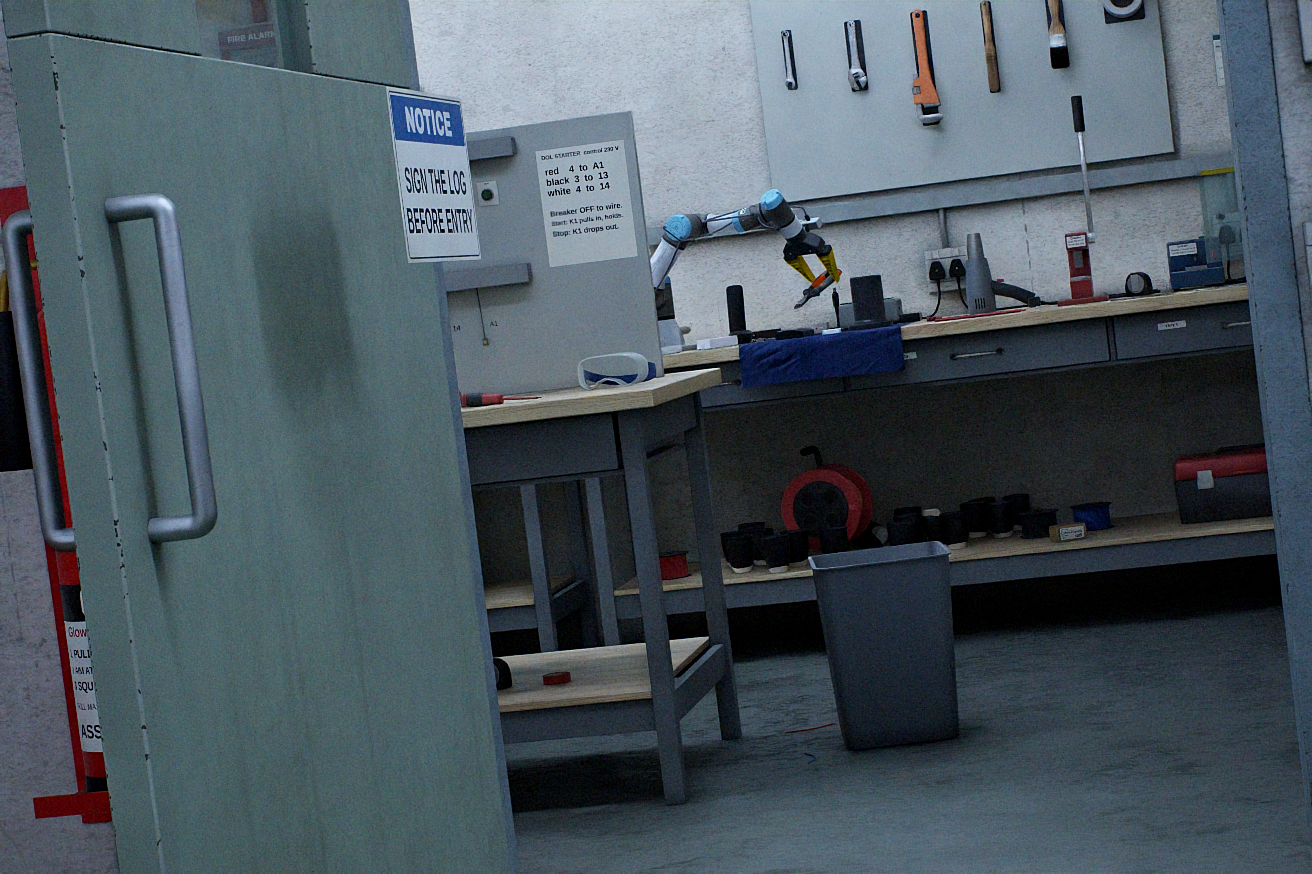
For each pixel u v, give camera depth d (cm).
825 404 822.7
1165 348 739.5
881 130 811.5
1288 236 307.6
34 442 235.9
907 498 820.3
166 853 230.9
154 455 237.4
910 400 817.9
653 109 825.4
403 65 320.7
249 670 253.4
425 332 317.8
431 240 267.6
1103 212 803.3
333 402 284.0
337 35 298.3
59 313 228.0
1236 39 307.0
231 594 251.1
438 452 317.6
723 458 829.7
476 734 320.2
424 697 302.8
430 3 835.5
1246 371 799.3
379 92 310.7
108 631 229.3
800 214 816.7
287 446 269.4
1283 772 526.1
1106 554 747.8
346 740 276.8
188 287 249.0
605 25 826.1
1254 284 308.7
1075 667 687.5
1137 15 795.4
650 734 664.4
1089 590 812.5
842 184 814.8
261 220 269.2
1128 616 768.1
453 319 633.6
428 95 271.9
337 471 282.9
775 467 827.0
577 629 842.1
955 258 808.1
